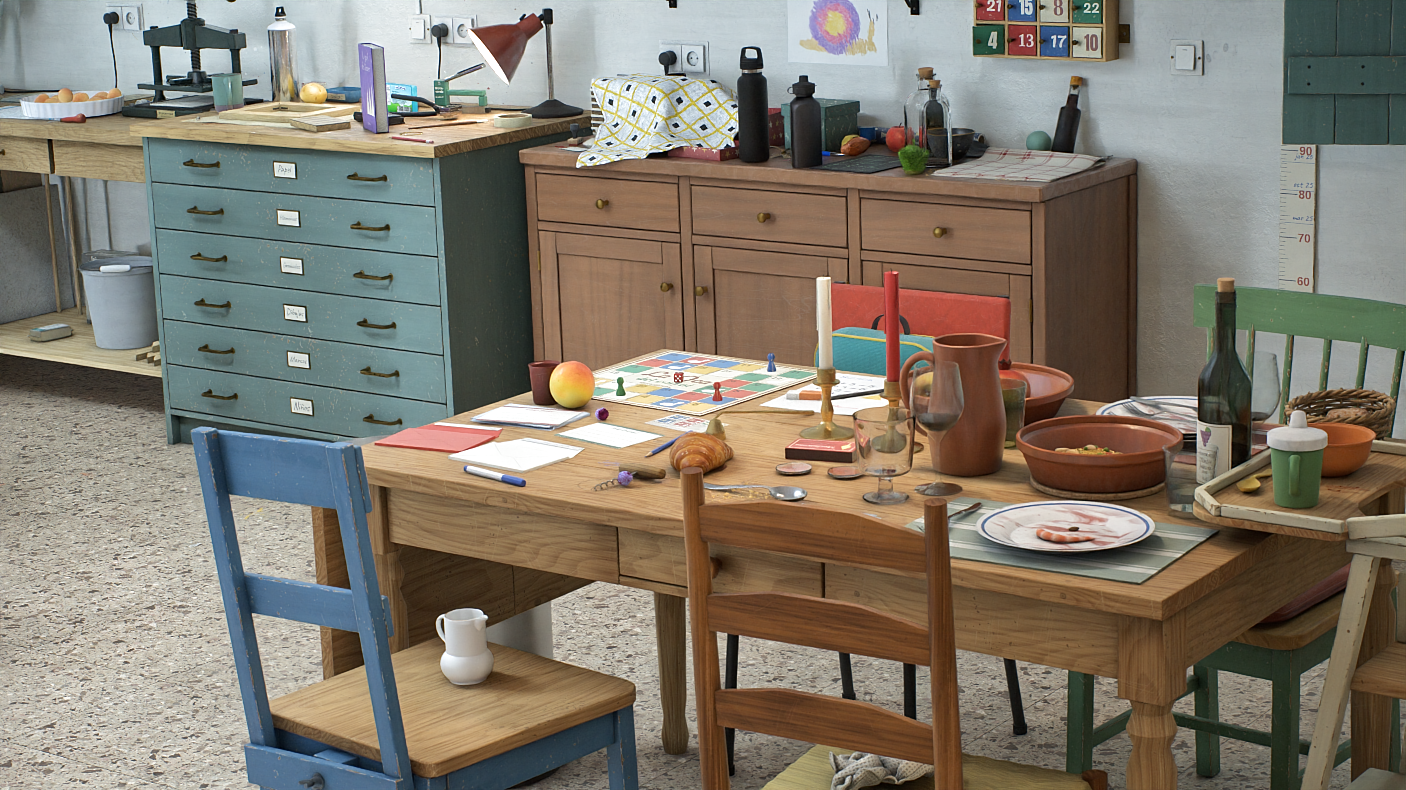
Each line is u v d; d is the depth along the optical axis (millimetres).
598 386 4527
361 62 6818
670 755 4884
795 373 4572
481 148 6637
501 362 6811
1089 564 3430
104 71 8218
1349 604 3429
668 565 3811
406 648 4209
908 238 6051
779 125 6563
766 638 3275
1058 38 6155
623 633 5588
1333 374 5999
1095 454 3805
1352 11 5535
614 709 3889
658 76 6680
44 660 5545
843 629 3209
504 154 6730
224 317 7104
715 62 6834
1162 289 6209
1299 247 5970
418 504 4086
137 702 5269
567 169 6604
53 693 5339
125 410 7765
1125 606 3313
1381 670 3473
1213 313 4501
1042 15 6167
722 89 6624
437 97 7120
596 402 4422
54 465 7156
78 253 8470
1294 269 5988
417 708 3866
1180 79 6070
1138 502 3716
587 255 6625
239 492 3750
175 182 7107
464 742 3722
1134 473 3715
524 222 6825
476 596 4467
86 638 5680
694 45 6849
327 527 4150
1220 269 6110
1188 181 6112
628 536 3844
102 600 5943
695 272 6434
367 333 6800
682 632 4834
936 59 6442
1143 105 6139
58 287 8348
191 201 7086
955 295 4764
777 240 6269
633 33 6971
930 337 4690
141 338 7783
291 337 6968
